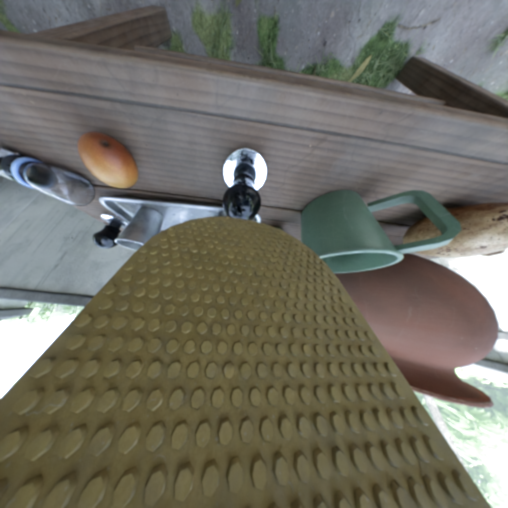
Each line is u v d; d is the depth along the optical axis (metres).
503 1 0.327
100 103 0.116
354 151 0.134
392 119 0.108
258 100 0.106
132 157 0.147
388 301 0.237
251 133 0.128
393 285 0.241
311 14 0.368
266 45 0.420
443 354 0.204
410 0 0.338
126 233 0.220
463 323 0.194
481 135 0.112
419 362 0.225
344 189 0.180
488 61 0.408
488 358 0.663
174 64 0.093
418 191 0.134
